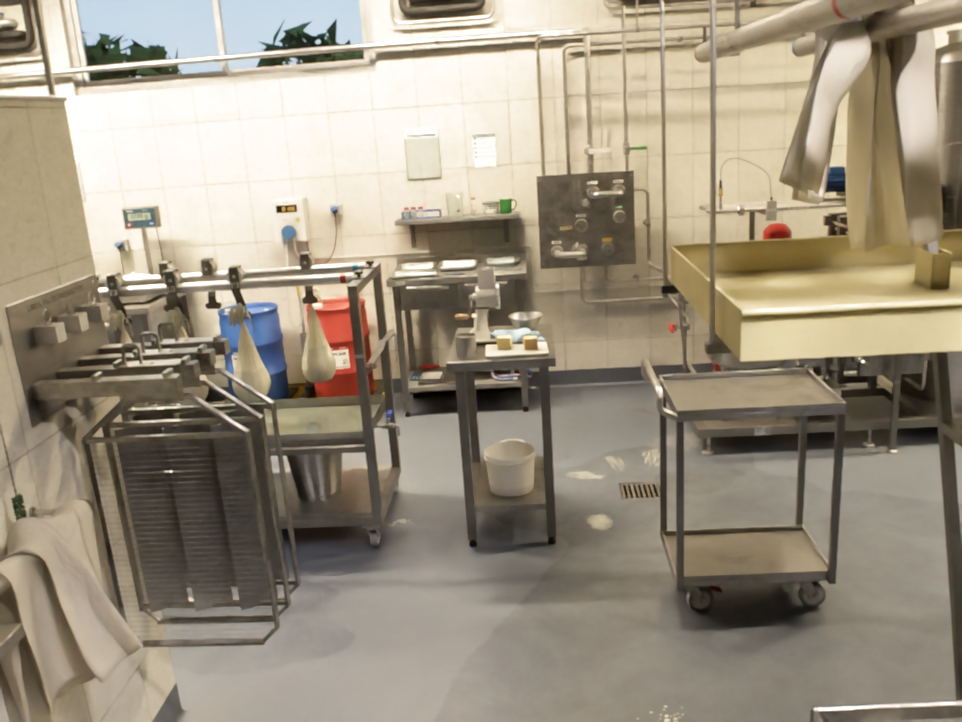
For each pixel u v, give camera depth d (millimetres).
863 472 4263
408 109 5465
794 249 2016
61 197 2235
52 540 1839
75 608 1867
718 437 4846
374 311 5843
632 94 5382
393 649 3080
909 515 3793
